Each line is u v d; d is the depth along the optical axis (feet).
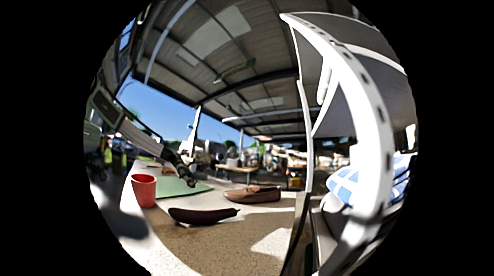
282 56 7.153
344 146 17.810
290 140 40.828
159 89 9.645
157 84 8.705
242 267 0.182
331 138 31.951
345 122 0.719
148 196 0.438
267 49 6.584
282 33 4.558
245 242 0.429
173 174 1.934
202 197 1.161
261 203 1.208
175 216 0.430
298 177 10.331
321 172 19.875
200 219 0.543
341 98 0.417
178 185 1.318
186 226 0.454
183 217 0.465
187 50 5.416
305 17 0.362
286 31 4.020
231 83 12.030
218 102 16.530
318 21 0.335
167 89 10.595
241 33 5.118
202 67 8.629
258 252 0.322
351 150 7.473
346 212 0.347
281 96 14.817
